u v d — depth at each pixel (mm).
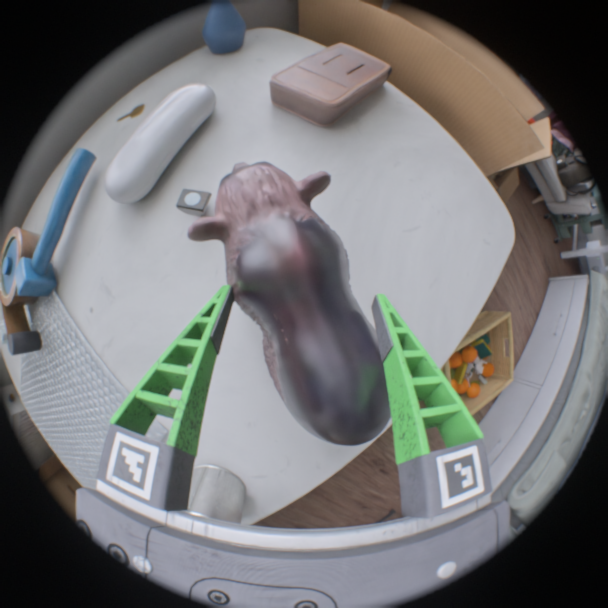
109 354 171
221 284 184
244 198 96
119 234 172
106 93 155
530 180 1078
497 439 789
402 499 54
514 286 1057
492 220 216
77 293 165
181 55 195
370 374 93
